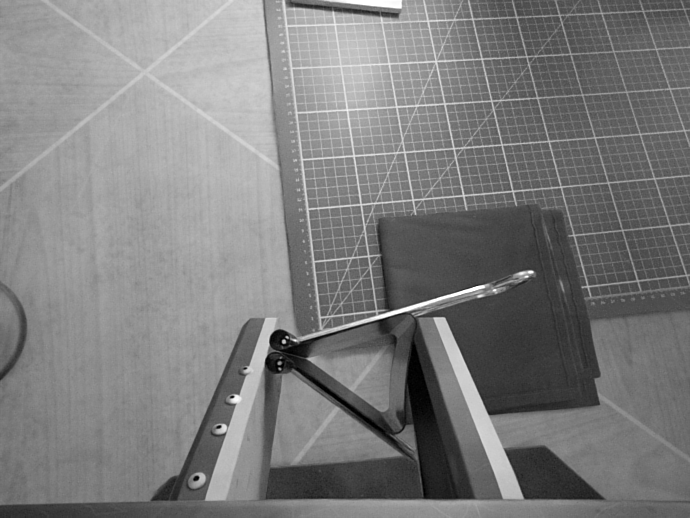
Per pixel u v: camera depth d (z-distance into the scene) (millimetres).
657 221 438
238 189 408
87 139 406
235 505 52
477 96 456
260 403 91
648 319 413
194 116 422
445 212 415
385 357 381
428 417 90
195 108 425
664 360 404
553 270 409
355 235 404
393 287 386
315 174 416
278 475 347
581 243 424
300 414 362
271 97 436
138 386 356
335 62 450
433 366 94
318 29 458
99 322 366
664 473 378
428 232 407
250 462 81
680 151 462
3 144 397
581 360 393
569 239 424
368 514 51
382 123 437
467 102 453
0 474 332
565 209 432
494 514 51
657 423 389
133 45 436
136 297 374
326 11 465
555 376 387
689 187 451
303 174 415
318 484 348
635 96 474
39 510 52
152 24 444
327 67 448
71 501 332
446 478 74
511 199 429
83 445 342
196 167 409
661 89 480
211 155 414
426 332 107
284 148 420
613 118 464
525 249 412
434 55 464
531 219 420
